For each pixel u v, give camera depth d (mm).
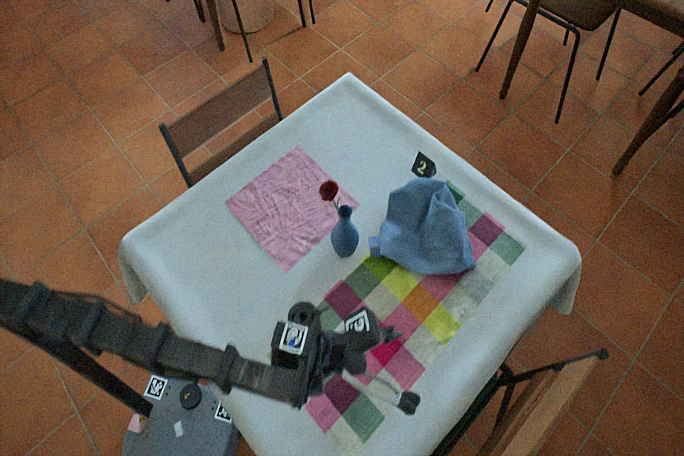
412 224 1086
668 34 2633
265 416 878
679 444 1514
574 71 2488
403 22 2760
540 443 756
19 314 590
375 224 1107
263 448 847
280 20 2804
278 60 2604
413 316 980
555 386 870
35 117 2412
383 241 1052
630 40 2614
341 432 862
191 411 1455
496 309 983
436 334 958
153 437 1418
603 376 1635
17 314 590
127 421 1597
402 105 2385
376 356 937
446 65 2542
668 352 1674
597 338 1708
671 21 1615
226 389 563
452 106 2371
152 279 1038
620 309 1766
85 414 1613
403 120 1276
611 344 1695
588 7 2002
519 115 2325
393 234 1064
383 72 2525
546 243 1064
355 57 2599
